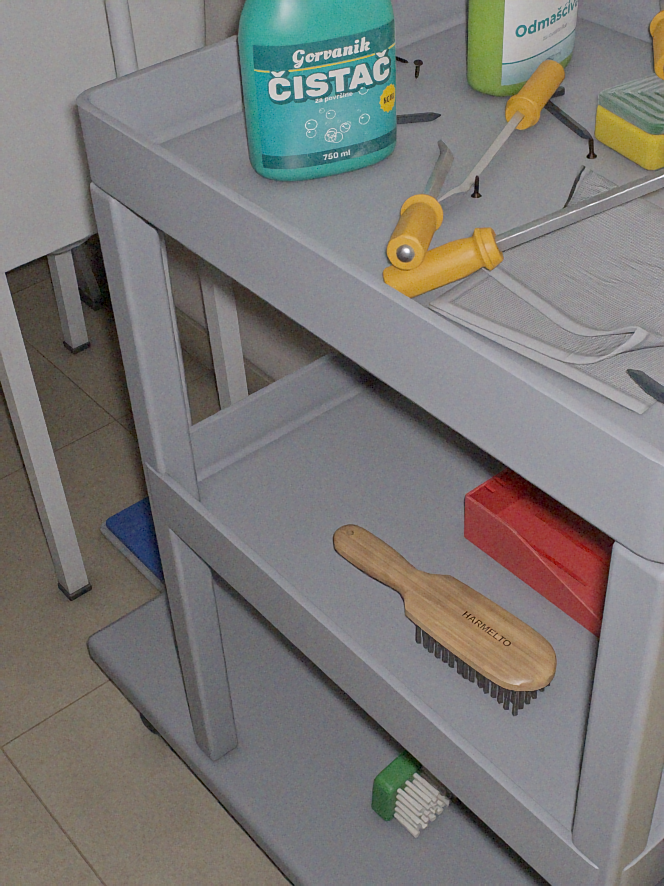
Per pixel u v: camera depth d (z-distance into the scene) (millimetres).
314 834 1264
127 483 1921
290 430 1184
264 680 1416
